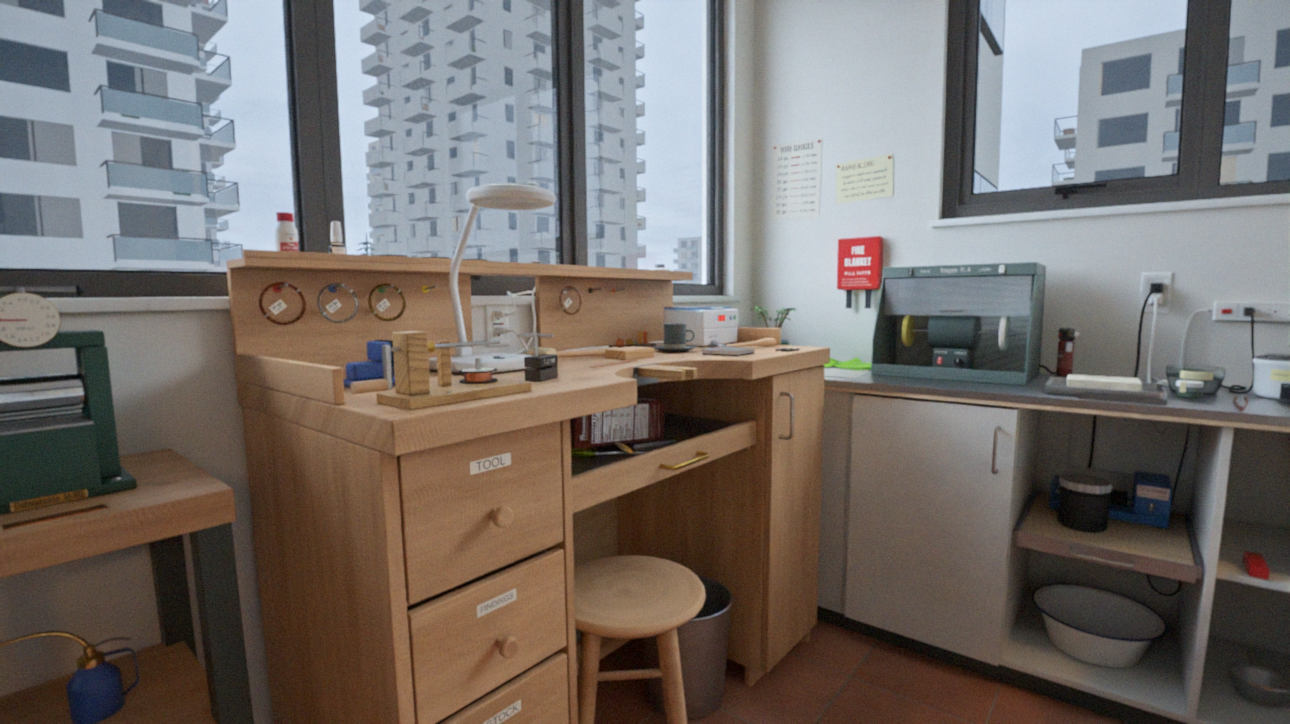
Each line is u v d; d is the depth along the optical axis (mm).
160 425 994
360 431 750
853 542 1759
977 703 1500
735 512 1557
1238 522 1539
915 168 2046
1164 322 1657
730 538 1575
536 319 1585
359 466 761
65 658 912
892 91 2068
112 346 938
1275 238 1494
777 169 2372
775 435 1484
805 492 1649
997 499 1502
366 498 757
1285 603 1510
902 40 2030
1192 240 1601
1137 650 1461
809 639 1799
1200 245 1591
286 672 1039
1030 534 1479
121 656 920
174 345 1002
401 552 751
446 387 855
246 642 1116
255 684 1132
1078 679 1449
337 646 871
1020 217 1842
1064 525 1545
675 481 1676
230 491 756
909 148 2051
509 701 904
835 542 1817
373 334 1232
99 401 745
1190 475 1617
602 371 1151
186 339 1015
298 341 1120
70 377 739
